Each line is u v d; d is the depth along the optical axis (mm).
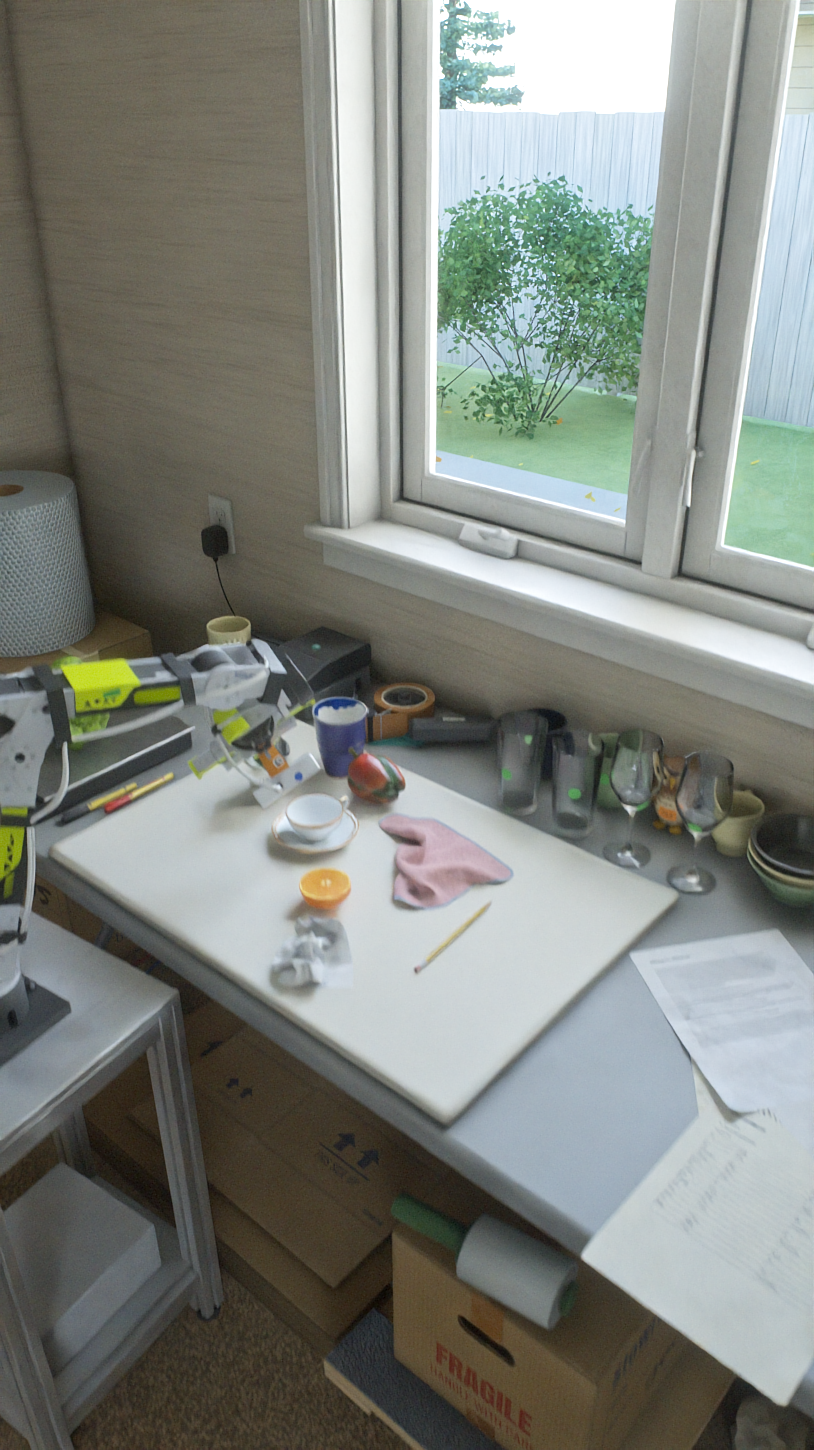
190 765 1451
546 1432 1384
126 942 2523
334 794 1759
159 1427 1639
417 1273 1441
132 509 2487
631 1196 1131
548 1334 1319
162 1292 1670
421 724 1892
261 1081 2102
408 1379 1563
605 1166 1164
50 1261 1604
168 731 1876
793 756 1608
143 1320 1642
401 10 1691
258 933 1468
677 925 1502
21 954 1518
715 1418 1646
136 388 2308
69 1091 1326
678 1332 1524
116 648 2303
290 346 1966
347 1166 1931
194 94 1887
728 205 1481
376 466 2041
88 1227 1653
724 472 1636
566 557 1848
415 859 1583
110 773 1788
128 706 1264
